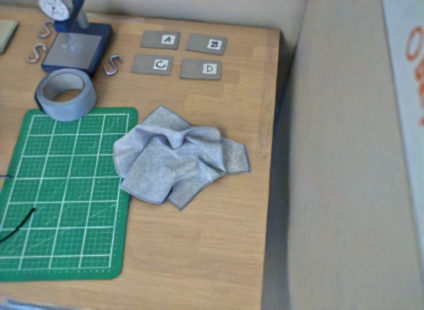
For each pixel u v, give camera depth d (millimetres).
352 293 303
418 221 212
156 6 896
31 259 599
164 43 863
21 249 607
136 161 673
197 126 671
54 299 569
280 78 1052
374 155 291
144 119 744
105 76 812
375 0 335
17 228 606
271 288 837
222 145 670
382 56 300
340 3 479
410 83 236
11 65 829
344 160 373
